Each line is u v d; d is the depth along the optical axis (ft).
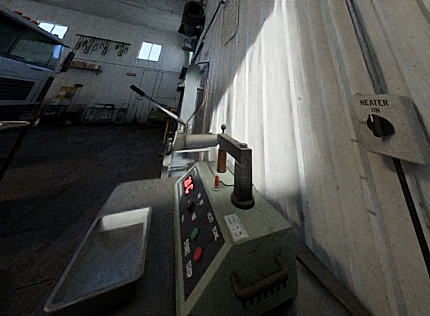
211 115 6.073
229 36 5.583
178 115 5.594
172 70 27.003
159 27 27.300
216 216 1.217
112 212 1.683
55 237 4.041
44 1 21.847
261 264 0.989
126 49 24.732
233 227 1.101
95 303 0.897
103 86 22.106
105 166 8.334
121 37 25.321
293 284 1.026
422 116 1.016
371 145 1.068
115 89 22.592
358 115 1.175
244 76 3.834
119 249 1.267
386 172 1.133
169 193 2.099
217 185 1.585
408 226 0.991
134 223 1.533
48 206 5.123
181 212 1.490
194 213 1.380
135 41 26.022
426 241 0.911
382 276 1.053
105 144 12.147
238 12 5.241
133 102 22.937
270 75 2.776
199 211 1.366
